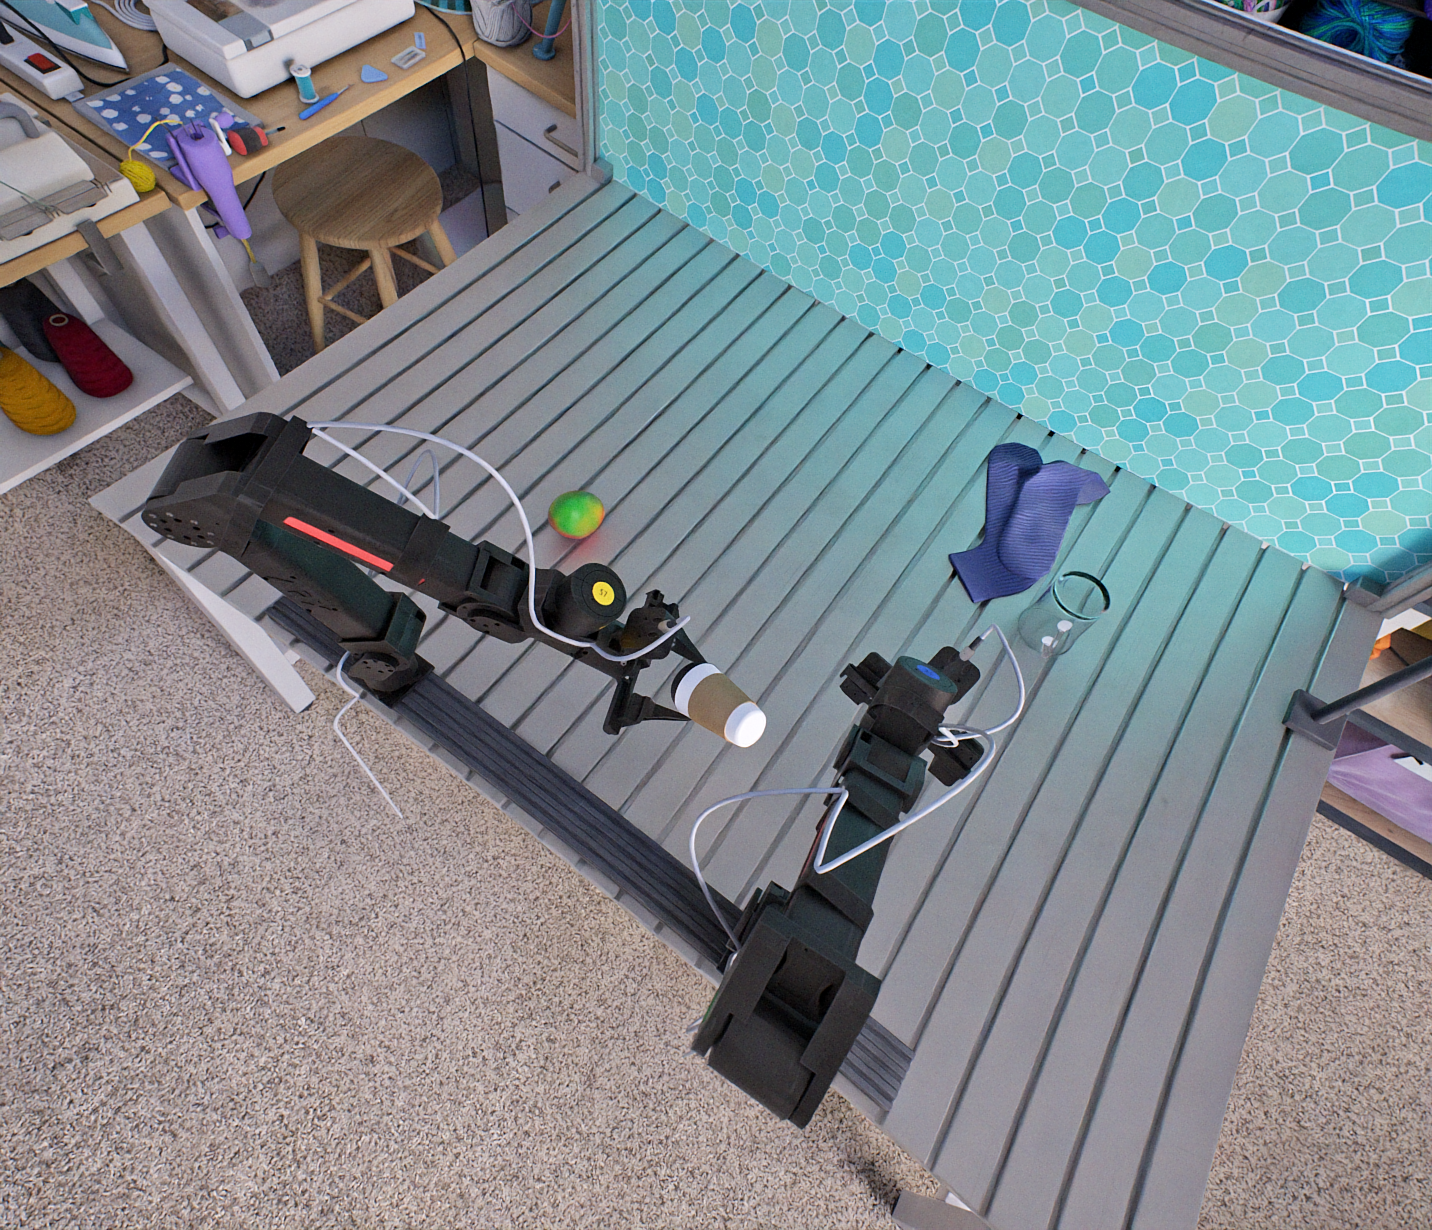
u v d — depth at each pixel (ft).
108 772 5.550
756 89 4.335
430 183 6.361
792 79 4.190
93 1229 4.531
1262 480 4.198
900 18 3.740
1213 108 3.338
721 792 3.459
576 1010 5.130
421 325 4.533
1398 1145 5.352
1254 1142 5.253
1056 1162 2.992
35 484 6.471
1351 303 3.515
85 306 6.395
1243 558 4.348
